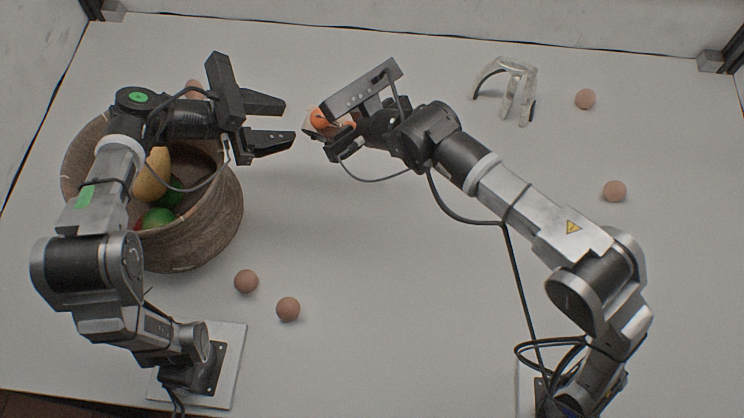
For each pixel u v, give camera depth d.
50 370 0.923
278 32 1.272
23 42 1.081
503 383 0.914
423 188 1.083
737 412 0.891
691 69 1.223
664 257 1.016
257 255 1.019
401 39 1.261
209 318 0.965
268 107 0.841
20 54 1.077
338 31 1.273
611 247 0.565
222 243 0.927
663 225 1.046
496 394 0.906
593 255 0.562
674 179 1.093
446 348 0.941
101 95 1.189
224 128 0.718
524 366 0.910
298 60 1.233
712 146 1.129
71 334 0.951
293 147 1.127
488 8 1.180
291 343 0.945
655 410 0.893
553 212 0.581
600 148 1.126
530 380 0.900
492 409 0.895
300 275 1.001
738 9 1.108
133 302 0.569
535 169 1.103
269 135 0.799
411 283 0.994
